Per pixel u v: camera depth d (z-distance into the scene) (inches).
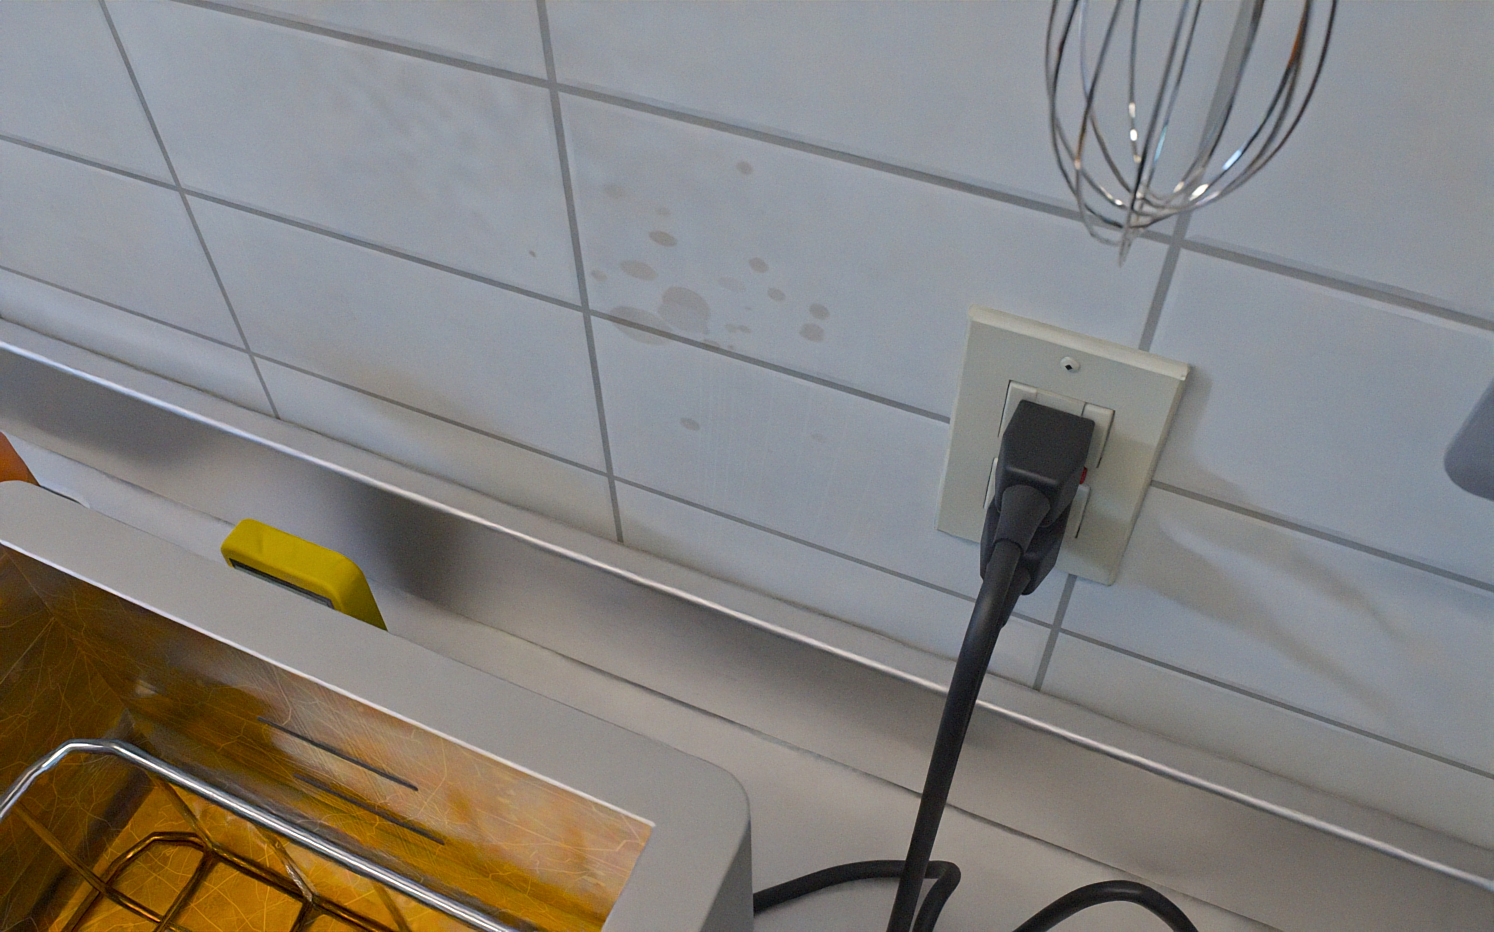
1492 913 19.09
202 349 24.98
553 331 19.81
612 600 23.49
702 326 18.27
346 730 14.52
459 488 24.04
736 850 12.45
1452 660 16.78
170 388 25.89
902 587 20.88
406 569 26.27
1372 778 19.35
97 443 28.42
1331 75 11.86
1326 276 13.45
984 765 22.21
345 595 23.66
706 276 17.48
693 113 15.48
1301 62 9.08
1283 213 13.13
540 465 22.82
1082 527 17.65
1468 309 13.00
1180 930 19.22
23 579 15.62
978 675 14.99
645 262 17.79
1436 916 19.78
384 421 24.01
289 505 26.43
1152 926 22.33
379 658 13.90
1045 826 22.89
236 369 24.99
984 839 23.46
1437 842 19.13
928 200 14.96
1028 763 21.54
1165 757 20.19
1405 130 11.93
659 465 21.25
